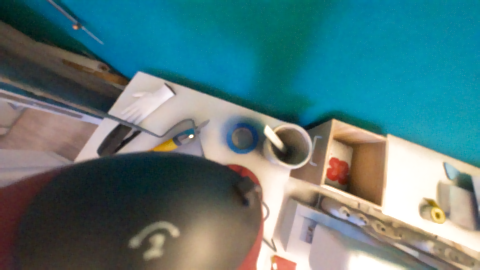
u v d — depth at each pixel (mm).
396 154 320
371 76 212
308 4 157
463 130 229
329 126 323
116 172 51
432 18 123
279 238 496
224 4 195
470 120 205
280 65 267
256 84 364
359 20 151
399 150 323
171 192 53
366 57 187
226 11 204
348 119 350
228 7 197
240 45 258
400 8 127
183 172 63
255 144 387
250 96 443
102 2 277
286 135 370
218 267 55
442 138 271
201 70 403
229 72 358
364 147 356
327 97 302
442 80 171
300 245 411
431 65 161
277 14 181
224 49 284
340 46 188
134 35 355
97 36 436
